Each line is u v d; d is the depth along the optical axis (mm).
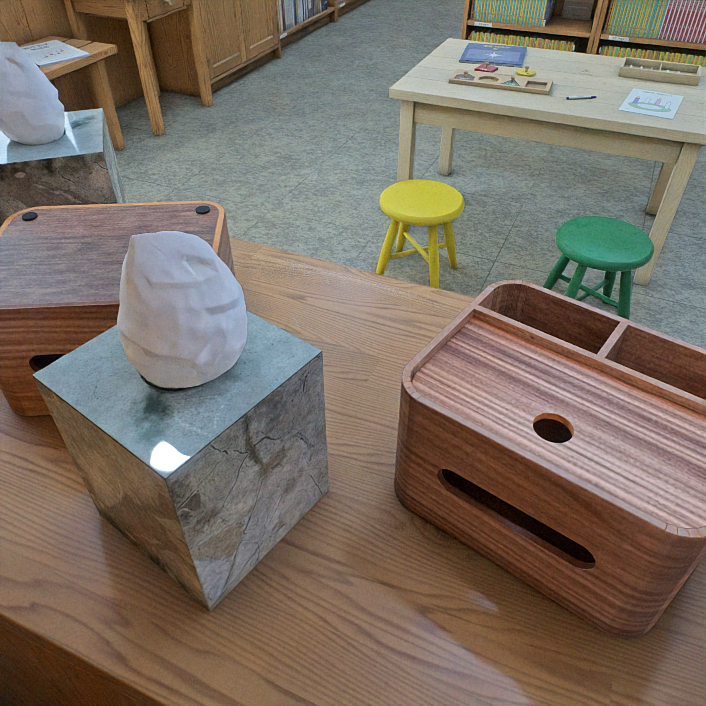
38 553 459
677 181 1773
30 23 2666
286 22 3990
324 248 2193
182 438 344
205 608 427
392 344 637
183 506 347
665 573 351
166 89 3429
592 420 399
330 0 4448
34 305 486
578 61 2122
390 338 644
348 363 615
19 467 520
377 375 602
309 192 2516
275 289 711
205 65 3127
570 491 359
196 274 338
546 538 457
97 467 405
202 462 344
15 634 445
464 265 2106
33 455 530
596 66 2080
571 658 400
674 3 2719
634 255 1619
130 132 2998
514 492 391
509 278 2047
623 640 409
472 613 423
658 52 2855
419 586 438
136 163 2733
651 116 1740
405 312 677
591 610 406
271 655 403
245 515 407
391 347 633
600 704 380
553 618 420
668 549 337
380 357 622
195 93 3364
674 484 361
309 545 463
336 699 383
